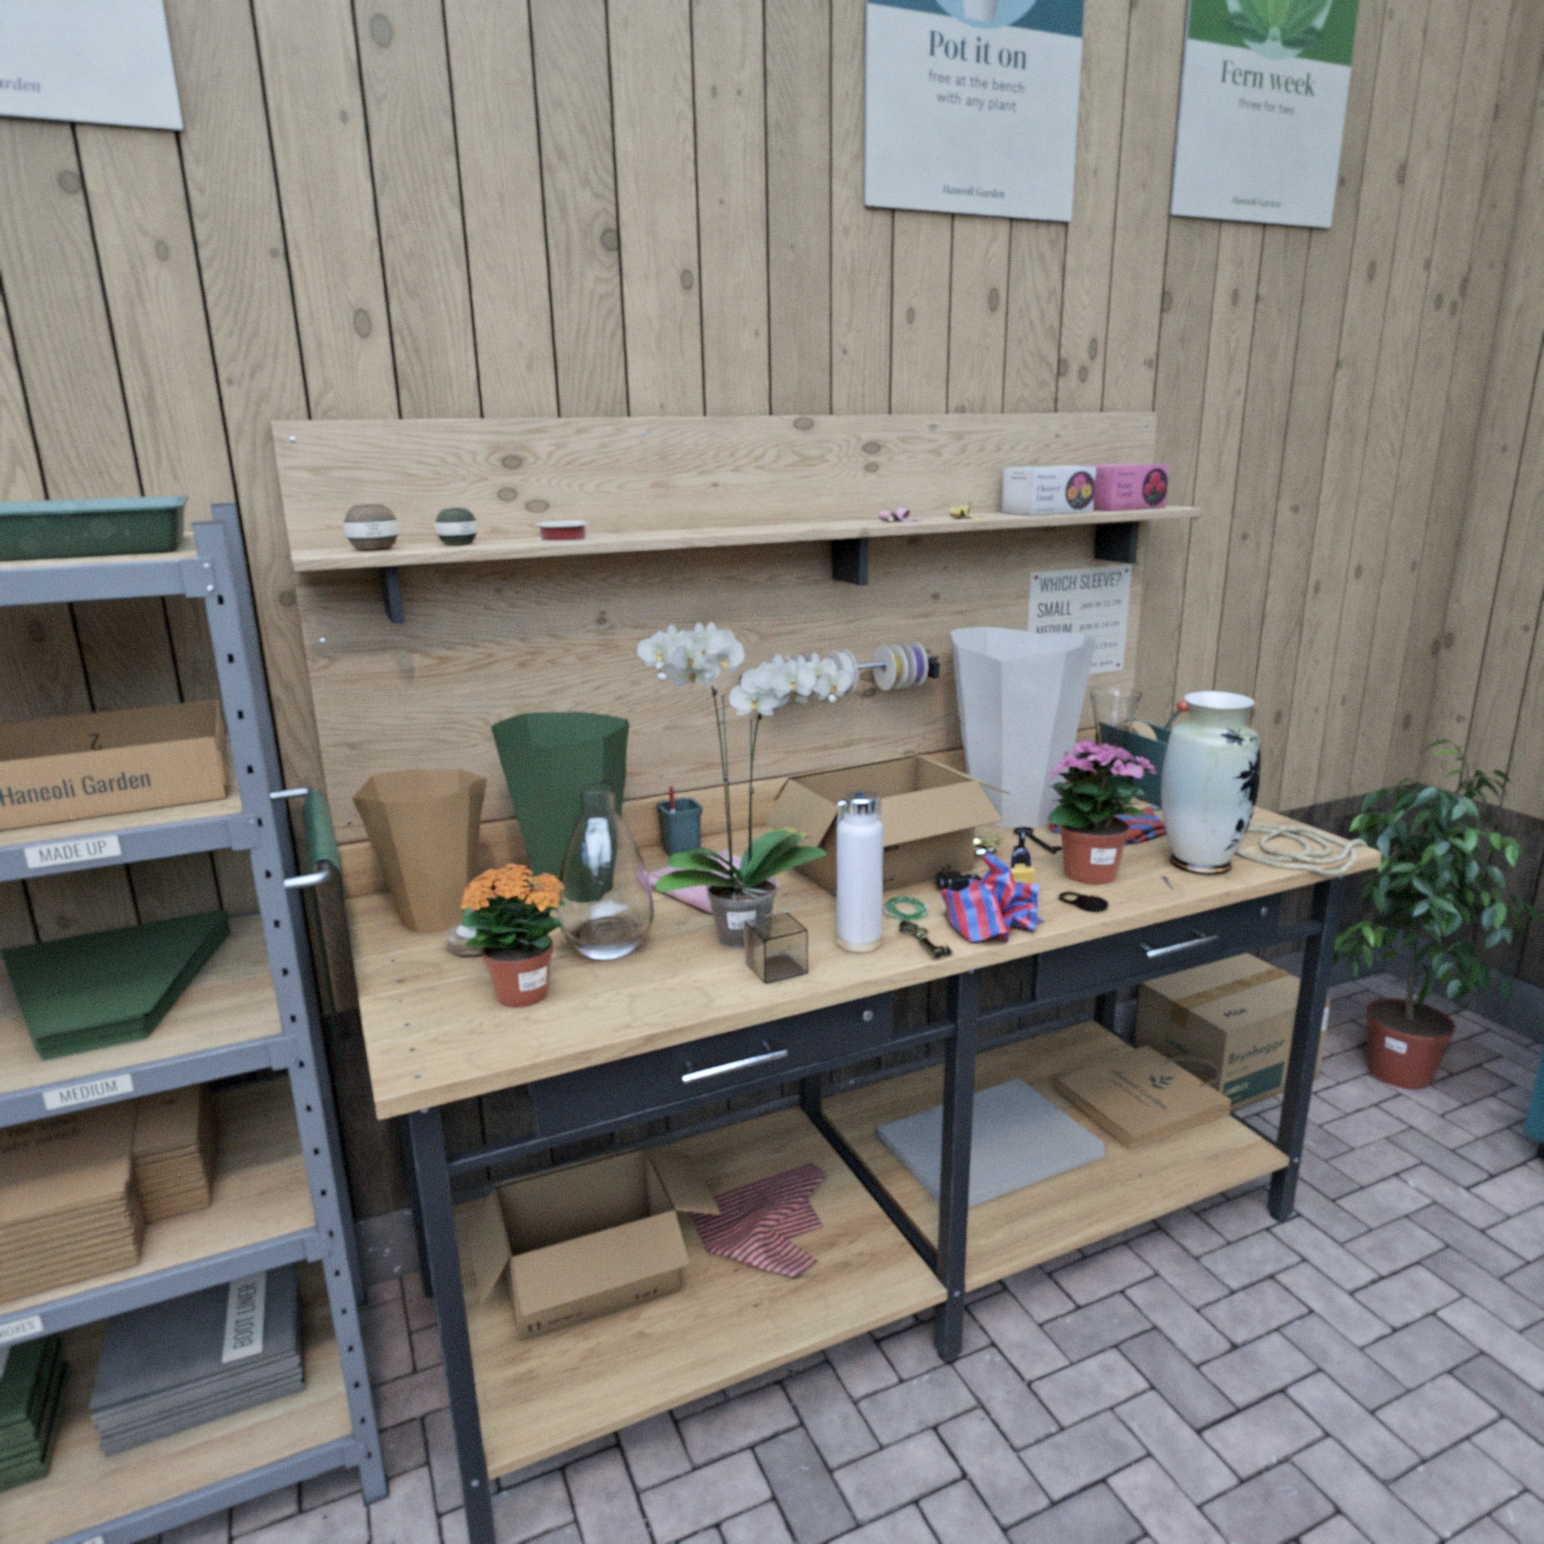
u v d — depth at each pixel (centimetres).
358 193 172.7
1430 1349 205.6
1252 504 270.8
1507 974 312.6
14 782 136.3
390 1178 221.7
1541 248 277.7
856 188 206.5
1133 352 243.4
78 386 164.2
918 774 217.2
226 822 141.6
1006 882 180.3
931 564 234.0
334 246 173.2
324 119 168.1
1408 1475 181.0
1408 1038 279.8
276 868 145.4
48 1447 171.5
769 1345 187.1
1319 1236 234.7
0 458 162.5
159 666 179.0
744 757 227.6
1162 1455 185.4
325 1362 190.1
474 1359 185.3
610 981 166.2
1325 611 292.3
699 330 201.2
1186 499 261.4
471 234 181.0
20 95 151.5
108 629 174.5
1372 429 281.2
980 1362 204.5
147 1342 182.6
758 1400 197.3
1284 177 246.4
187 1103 172.3
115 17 153.5
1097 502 236.5
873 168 205.6
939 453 227.4
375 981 167.6
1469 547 305.3
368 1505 179.5
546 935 163.4
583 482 198.0
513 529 195.0
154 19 155.4
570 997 161.7
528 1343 188.4
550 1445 169.3
